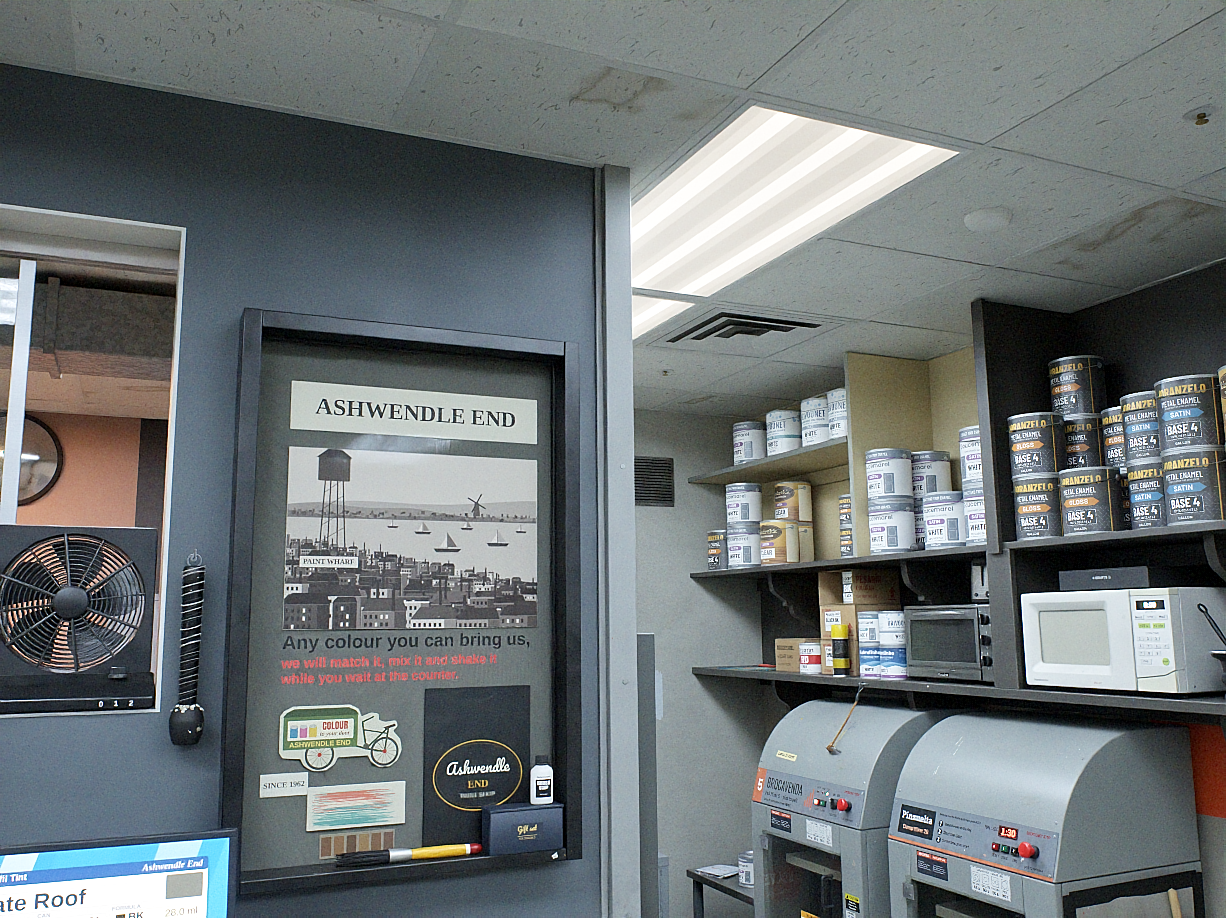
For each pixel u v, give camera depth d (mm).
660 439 5159
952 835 3105
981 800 3056
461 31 1840
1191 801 2988
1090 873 2793
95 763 1814
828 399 4185
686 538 5137
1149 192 2575
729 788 5034
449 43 1883
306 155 2127
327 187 2136
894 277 3202
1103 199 2617
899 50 1923
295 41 1869
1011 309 3462
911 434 4133
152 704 1852
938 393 4161
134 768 1837
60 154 1935
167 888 1502
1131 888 2841
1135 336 3340
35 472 3964
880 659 3808
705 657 5084
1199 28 1849
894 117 2181
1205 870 3019
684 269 3109
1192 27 1846
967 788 3125
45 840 1766
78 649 1850
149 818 1835
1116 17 1820
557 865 2125
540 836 2027
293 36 1853
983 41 1894
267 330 1983
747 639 5195
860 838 3472
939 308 3527
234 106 2081
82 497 4062
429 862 1939
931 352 4110
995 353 3403
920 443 4146
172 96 2034
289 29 1831
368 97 2073
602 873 2153
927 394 4198
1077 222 2768
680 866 4870
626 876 2156
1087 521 3011
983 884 2965
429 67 1959
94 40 1855
